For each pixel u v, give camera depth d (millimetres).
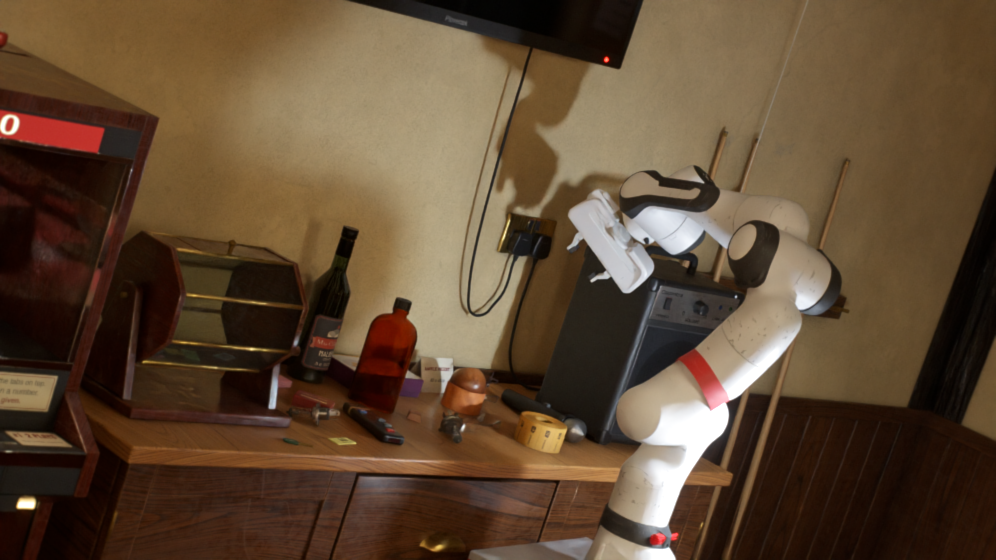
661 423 3692
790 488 5529
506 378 4623
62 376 3162
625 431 3721
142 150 3119
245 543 3597
